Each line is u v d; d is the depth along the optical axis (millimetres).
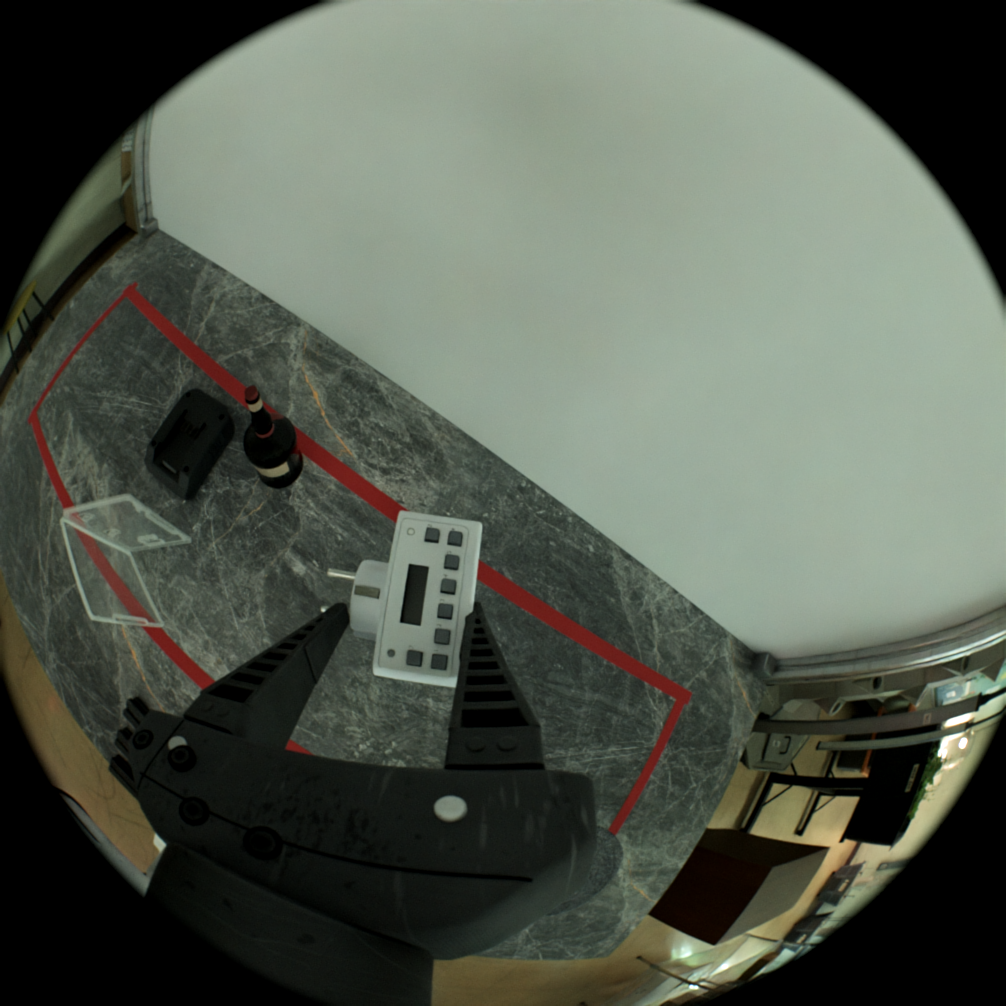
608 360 330
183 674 314
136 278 383
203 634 341
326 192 284
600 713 487
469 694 101
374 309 414
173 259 424
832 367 209
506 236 271
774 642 558
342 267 374
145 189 287
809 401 244
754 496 357
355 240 333
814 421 253
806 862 509
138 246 389
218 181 288
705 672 569
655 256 229
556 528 544
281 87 151
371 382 508
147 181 272
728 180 152
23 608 174
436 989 541
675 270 230
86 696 219
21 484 213
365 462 475
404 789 57
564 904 327
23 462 219
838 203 113
